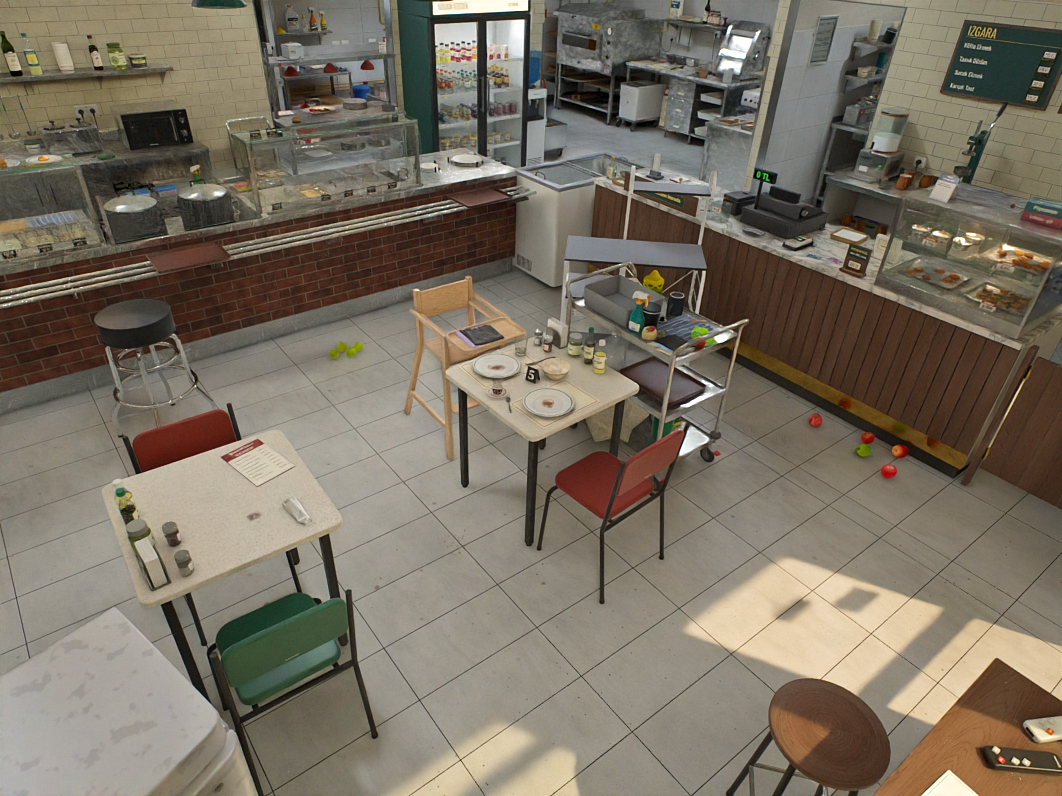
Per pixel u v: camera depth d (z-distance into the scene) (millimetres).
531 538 3513
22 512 3633
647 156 9528
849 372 4359
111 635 1904
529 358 3606
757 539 3635
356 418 4394
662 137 10394
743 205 4938
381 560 3436
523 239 6061
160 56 6036
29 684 1779
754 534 3664
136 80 6012
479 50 7103
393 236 5349
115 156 5710
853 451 4275
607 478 3285
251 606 3187
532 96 8093
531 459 3216
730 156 7489
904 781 1616
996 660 1893
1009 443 3786
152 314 3787
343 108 7364
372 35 9936
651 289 3899
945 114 5584
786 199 4662
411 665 2962
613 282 4005
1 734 1672
